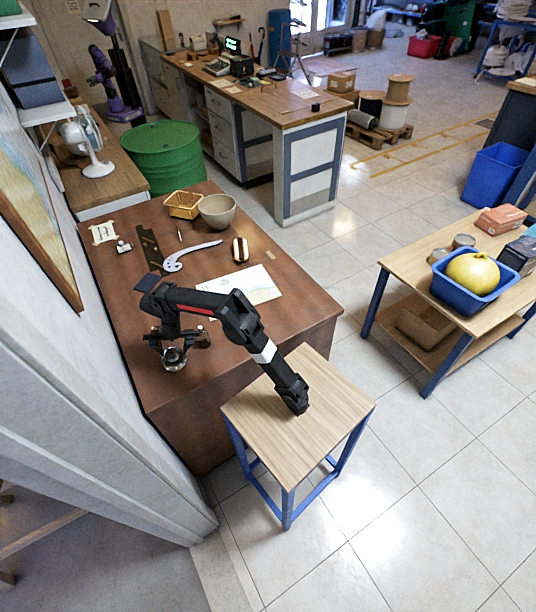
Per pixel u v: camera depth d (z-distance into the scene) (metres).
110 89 3.349
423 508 1.564
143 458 0.717
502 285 1.458
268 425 0.978
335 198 3.181
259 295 1.290
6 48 1.412
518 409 1.852
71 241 1.314
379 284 1.825
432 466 1.681
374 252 2.789
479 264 1.367
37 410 0.452
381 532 1.510
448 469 1.669
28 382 0.413
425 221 3.037
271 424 0.979
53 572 1.473
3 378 0.390
